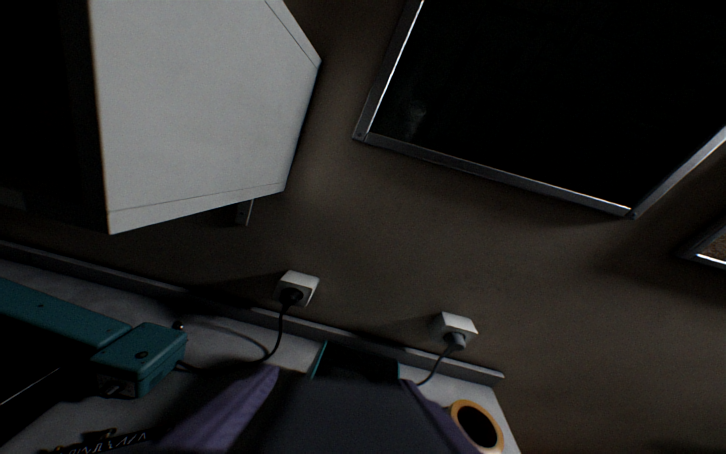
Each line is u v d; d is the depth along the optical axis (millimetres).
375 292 493
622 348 495
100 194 142
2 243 512
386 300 499
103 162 132
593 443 656
